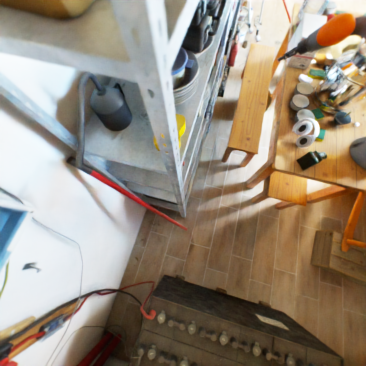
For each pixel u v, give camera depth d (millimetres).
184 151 609
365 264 1405
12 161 457
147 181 851
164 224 1753
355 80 1011
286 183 1443
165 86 252
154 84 239
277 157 1143
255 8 2849
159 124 327
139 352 884
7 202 393
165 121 313
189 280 1590
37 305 668
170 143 385
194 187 1875
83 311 1036
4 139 427
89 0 253
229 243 1689
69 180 667
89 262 962
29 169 506
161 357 877
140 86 250
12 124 435
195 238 1707
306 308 1512
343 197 1824
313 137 1065
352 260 1416
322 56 1350
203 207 1804
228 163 1962
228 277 1595
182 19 258
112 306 1525
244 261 1636
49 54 243
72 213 730
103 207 960
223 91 2178
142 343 923
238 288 1565
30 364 712
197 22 536
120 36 237
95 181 830
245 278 1591
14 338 552
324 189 1558
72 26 245
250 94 1747
